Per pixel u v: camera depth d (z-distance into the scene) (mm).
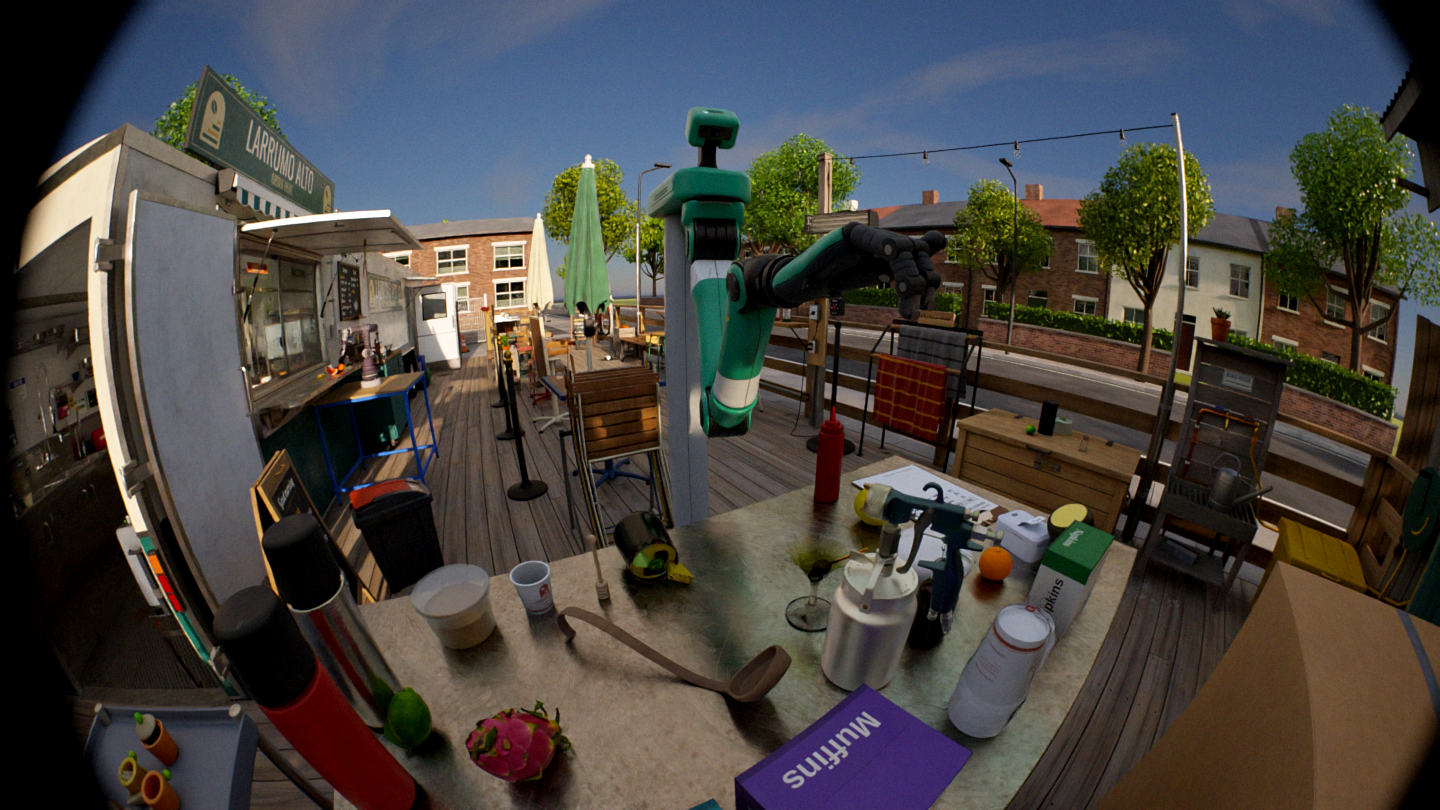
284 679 136
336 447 2438
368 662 278
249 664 114
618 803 287
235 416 936
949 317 2910
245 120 713
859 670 420
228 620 115
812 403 4156
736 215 930
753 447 3648
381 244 2164
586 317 3521
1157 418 1824
